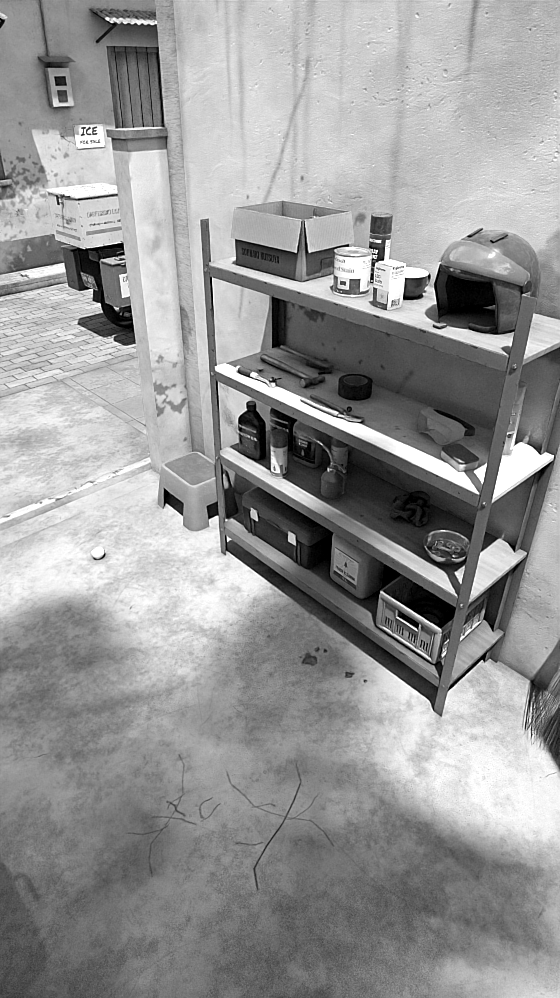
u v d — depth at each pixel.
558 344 1.506
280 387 2.195
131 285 2.867
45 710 2.119
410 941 1.539
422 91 1.695
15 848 1.727
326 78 1.904
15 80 5.817
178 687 2.206
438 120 1.694
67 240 4.655
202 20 2.182
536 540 1.985
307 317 2.371
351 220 1.957
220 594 2.606
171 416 3.226
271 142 2.168
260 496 2.597
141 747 2.004
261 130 2.181
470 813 1.820
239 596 2.596
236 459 2.494
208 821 1.802
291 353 2.393
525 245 1.485
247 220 1.973
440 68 1.633
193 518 2.939
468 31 1.542
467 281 1.669
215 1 2.105
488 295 1.690
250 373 2.254
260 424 2.405
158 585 2.650
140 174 2.575
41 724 2.072
